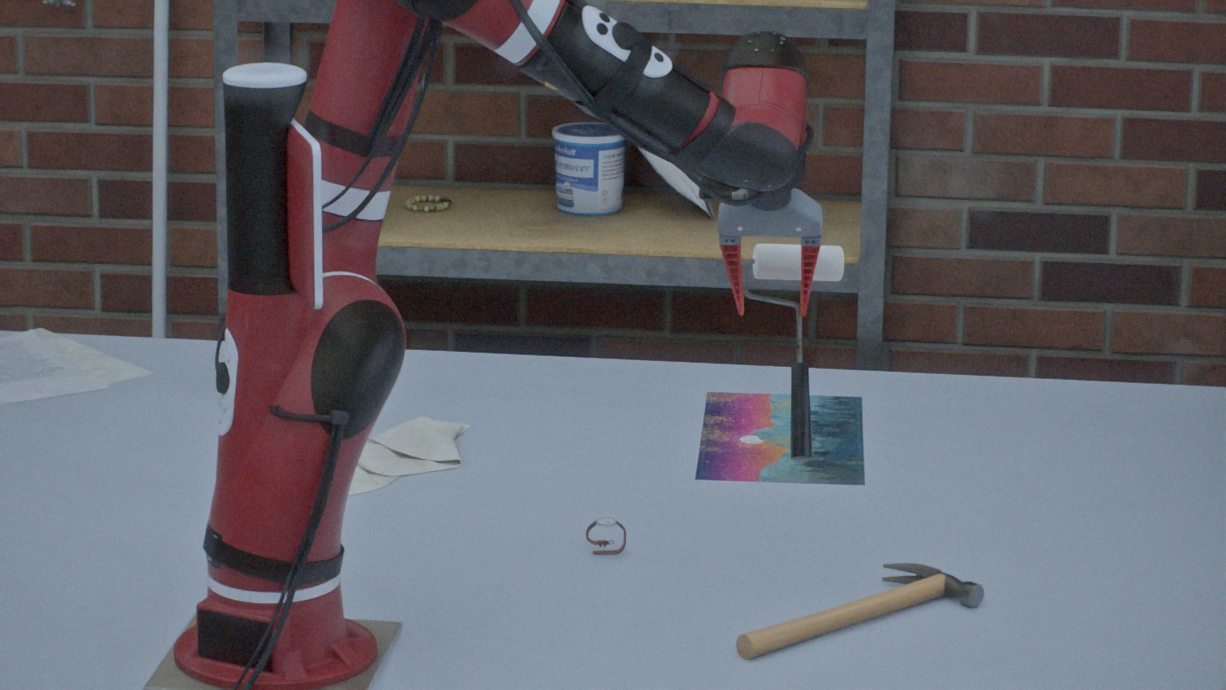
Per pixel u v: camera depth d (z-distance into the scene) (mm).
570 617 3252
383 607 3274
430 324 4709
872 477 3722
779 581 3365
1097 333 4591
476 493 3647
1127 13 4459
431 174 4638
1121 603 3305
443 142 4623
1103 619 3258
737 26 4158
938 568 3410
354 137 3134
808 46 4522
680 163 3071
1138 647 3178
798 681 3083
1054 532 3530
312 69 4615
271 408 2985
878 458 3795
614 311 4666
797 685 3073
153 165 4608
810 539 3501
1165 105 4486
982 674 3104
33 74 4668
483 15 2973
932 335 4621
